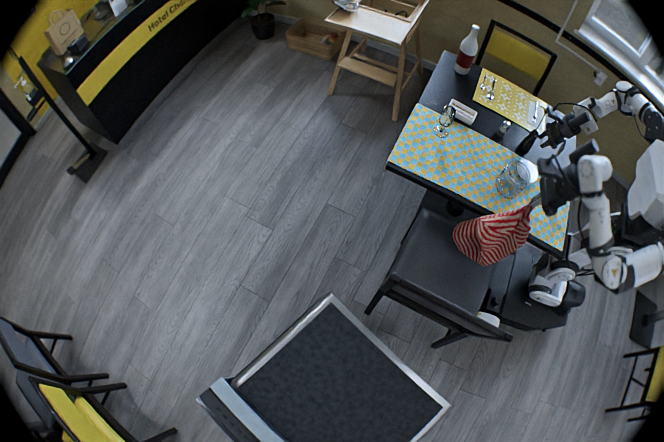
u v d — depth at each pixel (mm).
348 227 1945
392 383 929
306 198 2009
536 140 1299
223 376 1629
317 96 2303
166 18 1810
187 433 1487
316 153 2124
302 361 954
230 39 2583
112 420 1143
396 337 1721
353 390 922
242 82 2366
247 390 916
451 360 1667
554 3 1347
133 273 1824
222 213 1972
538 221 1154
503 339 903
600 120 1825
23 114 2024
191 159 2114
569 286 1446
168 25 1874
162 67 2069
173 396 1566
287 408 899
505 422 1508
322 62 2440
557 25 1470
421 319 1755
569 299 1448
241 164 2095
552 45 1626
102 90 1648
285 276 1840
